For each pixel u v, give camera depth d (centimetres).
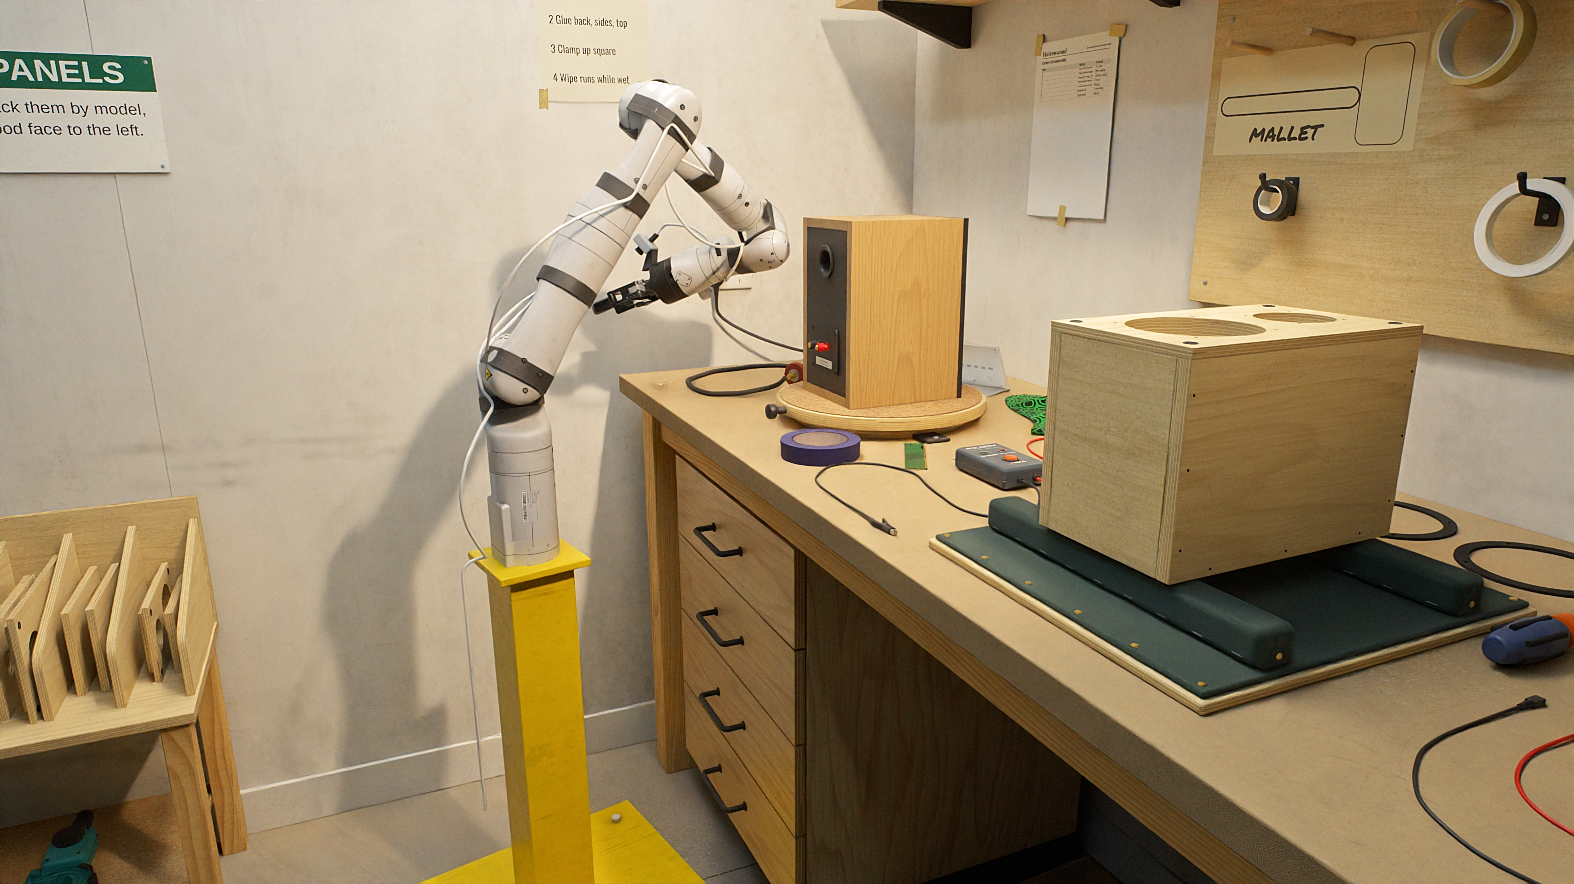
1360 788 64.2
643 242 172.3
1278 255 134.6
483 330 190.8
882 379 151.6
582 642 214.9
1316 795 63.5
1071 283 176.7
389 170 177.5
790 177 209.0
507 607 145.7
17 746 142.2
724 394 177.9
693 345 209.0
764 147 205.1
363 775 200.8
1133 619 85.0
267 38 165.2
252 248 171.6
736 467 141.1
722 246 159.0
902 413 148.3
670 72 193.6
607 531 211.1
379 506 190.6
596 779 212.0
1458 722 71.9
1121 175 162.5
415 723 203.9
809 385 162.9
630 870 182.1
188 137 164.0
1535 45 103.4
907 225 147.1
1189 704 73.6
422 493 193.4
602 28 186.4
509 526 143.3
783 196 209.3
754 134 203.5
